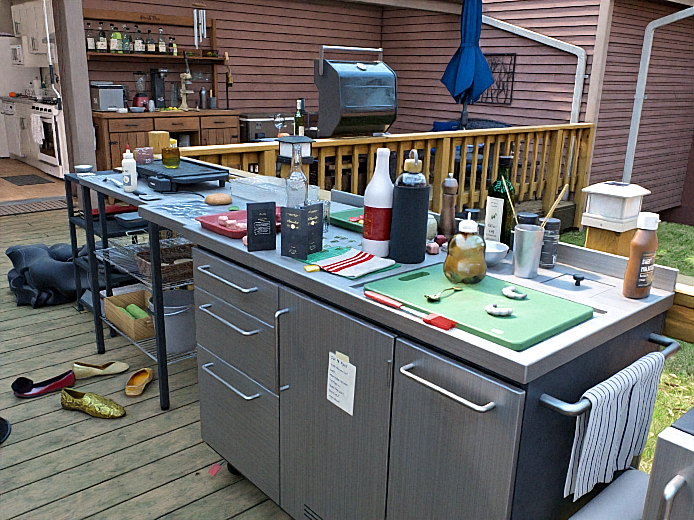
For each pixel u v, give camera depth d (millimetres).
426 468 1329
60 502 2057
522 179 6377
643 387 1296
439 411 1270
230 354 1894
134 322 2777
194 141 7065
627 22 7002
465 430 1226
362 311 1381
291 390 1673
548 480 1271
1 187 7248
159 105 6984
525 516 1239
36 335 3317
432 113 8702
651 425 3268
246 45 7741
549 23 7190
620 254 1659
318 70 4535
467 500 1255
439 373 1252
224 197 2289
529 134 6251
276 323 1599
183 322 2652
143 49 6751
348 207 2194
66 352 3131
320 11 8344
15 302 3768
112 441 2399
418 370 1295
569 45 6993
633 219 1634
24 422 2510
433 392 1274
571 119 7127
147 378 2806
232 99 7798
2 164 8900
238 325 1826
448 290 1420
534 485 1233
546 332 1207
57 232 5370
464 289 1430
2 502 2049
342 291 1422
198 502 2074
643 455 3026
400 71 9014
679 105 8438
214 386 2012
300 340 1600
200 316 2000
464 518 1270
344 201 2286
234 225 1902
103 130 6275
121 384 2831
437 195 5489
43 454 2310
